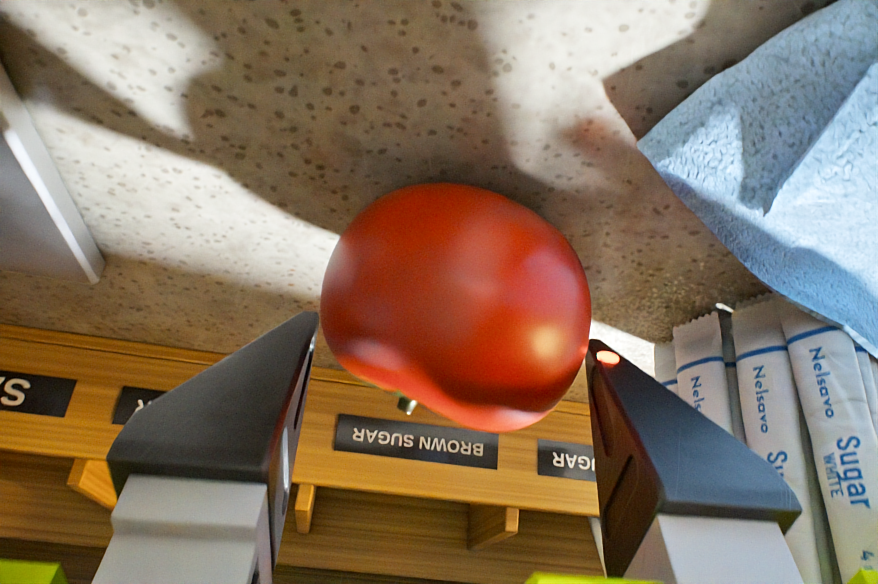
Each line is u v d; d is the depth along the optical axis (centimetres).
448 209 14.3
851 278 18.1
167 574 10.3
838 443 16.6
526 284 13.7
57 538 31.7
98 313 25.9
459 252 13.6
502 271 13.6
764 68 11.6
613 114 14.2
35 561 39.5
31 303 25.5
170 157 16.7
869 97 10.4
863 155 11.0
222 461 11.1
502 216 14.5
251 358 14.1
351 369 15.1
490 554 35.1
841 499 16.1
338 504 34.8
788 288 17.9
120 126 15.8
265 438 11.7
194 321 25.8
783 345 18.8
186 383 12.9
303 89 14.2
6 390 26.3
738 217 16.7
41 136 16.3
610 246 18.8
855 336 17.4
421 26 12.5
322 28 12.8
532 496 28.4
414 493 27.6
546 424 30.0
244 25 12.8
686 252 18.8
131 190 18.1
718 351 20.4
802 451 17.5
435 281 13.3
